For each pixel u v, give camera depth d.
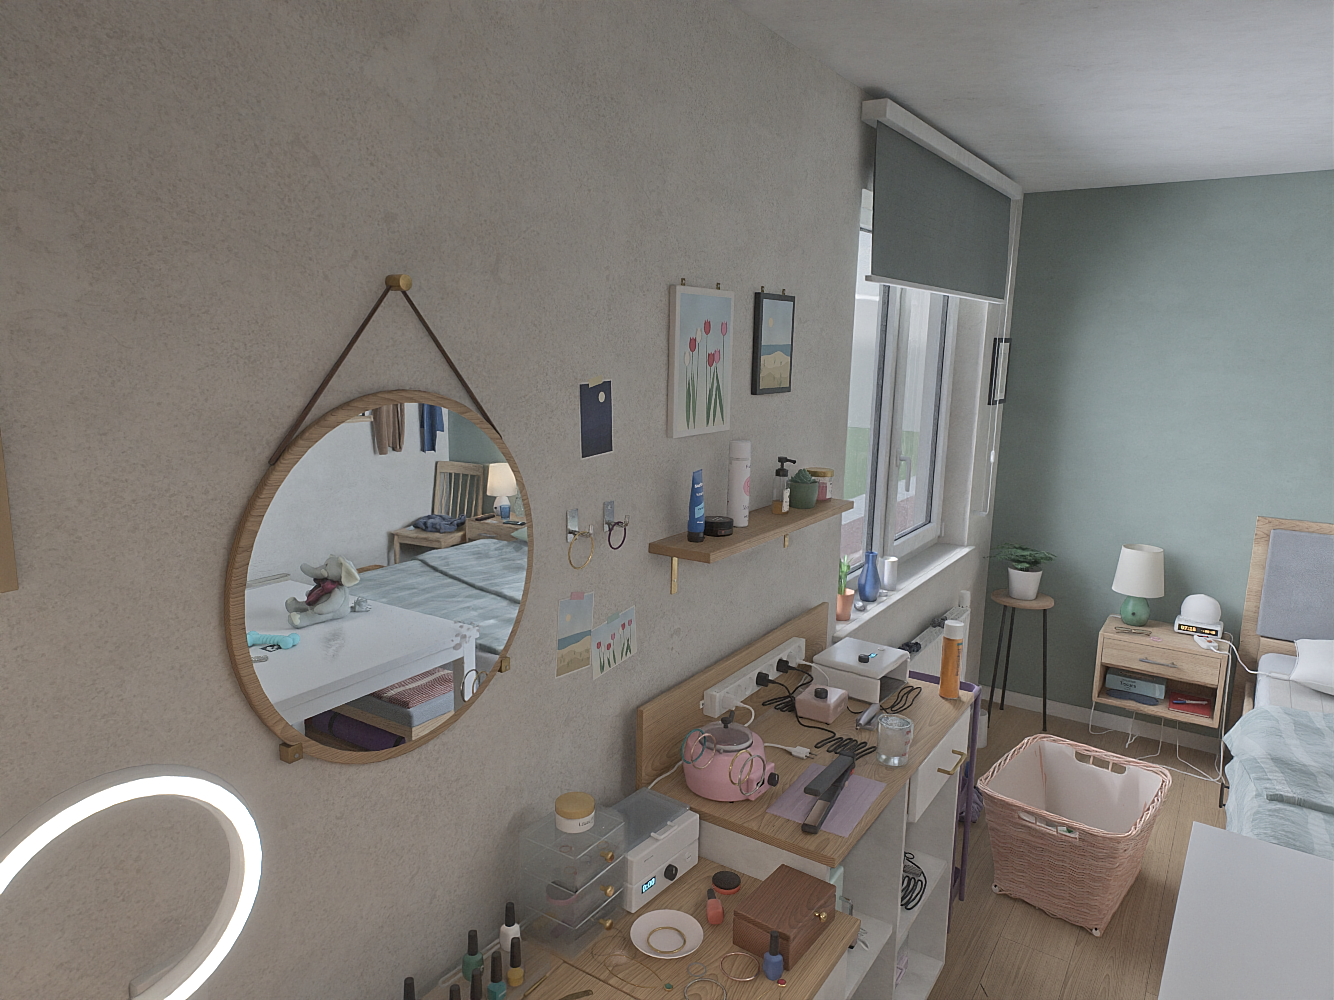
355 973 1.332
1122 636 3.836
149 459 0.995
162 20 0.958
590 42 1.522
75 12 0.893
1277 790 2.500
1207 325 3.822
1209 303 3.808
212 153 1.015
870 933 2.050
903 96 2.548
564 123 1.490
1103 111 2.688
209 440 1.048
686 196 1.819
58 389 0.914
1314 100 2.566
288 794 1.196
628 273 1.686
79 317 0.923
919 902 2.282
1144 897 2.972
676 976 1.450
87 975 1.012
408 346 1.272
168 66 0.967
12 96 0.858
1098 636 4.224
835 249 2.464
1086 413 4.118
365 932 1.338
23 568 0.908
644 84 1.659
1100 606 4.201
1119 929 2.807
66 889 0.981
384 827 1.343
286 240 1.100
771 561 2.360
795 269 2.273
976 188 3.346
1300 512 3.740
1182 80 2.376
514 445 1.479
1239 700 3.929
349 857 1.295
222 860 1.129
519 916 1.641
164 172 0.975
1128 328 3.980
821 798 1.780
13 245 0.870
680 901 1.639
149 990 0.943
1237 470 3.836
